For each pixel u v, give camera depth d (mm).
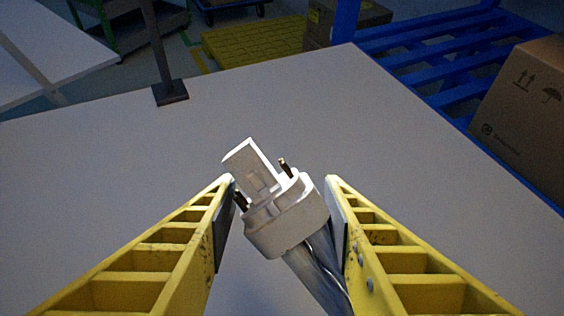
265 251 122
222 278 379
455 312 70
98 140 527
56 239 405
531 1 1106
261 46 2112
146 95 611
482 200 467
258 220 121
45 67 810
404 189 477
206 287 92
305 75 673
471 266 398
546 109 525
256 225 122
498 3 1147
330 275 147
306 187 125
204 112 582
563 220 447
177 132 545
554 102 512
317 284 131
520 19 1086
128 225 422
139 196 454
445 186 483
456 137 558
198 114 578
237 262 393
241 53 2043
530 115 552
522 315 58
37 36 917
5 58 834
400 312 59
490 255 408
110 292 69
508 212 454
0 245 397
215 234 100
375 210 105
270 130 555
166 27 2313
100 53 862
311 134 551
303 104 607
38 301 354
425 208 455
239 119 572
